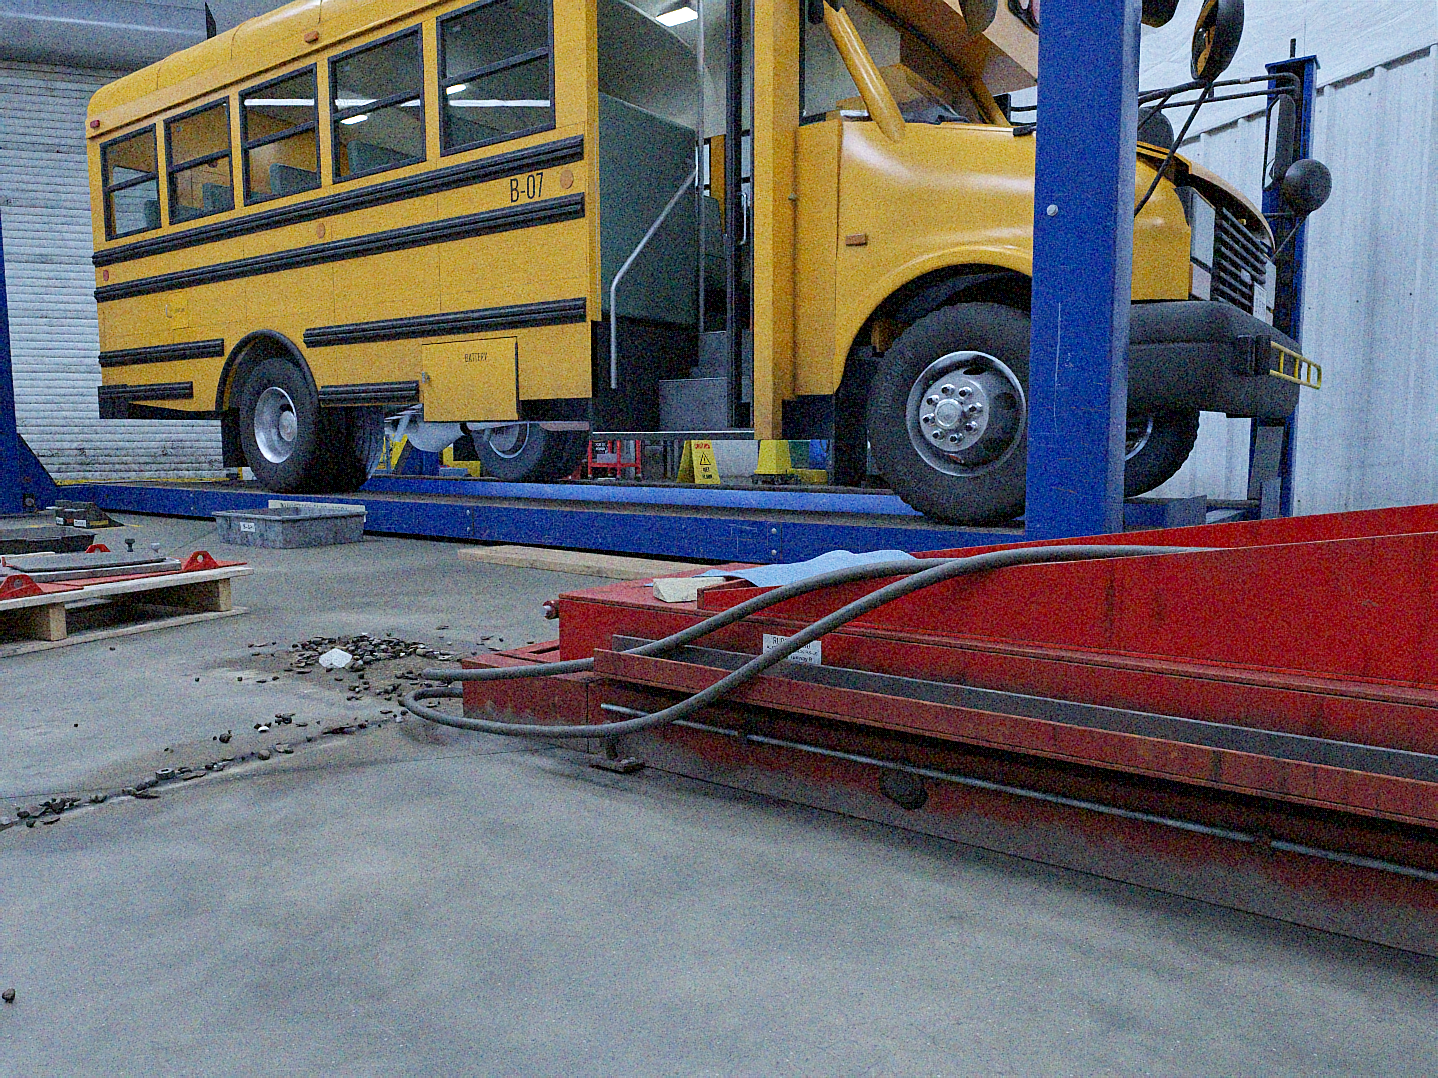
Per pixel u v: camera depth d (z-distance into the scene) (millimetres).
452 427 6461
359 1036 861
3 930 1050
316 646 2424
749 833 1299
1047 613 1170
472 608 3020
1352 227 5525
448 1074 810
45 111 10425
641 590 1624
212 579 2834
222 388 5961
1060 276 2488
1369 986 934
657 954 996
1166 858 1120
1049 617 1169
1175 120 6993
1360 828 1011
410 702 1736
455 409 4786
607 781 1497
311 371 5444
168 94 6061
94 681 2127
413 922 1064
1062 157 2461
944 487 3555
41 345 10609
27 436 10651
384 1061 827
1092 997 917
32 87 10371
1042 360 2530
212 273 5904
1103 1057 829
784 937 1029
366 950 1006
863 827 1318
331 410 5636
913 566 1262
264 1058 831
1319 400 5764
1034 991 927
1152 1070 811
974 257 3382
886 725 1207
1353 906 1018
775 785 1421
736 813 1368
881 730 1352
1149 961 980
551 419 4691
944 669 1224
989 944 1013
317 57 5183
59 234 10560
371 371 5140
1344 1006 901
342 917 1075
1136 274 3152
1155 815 1115
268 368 5730
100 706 1928
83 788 1476
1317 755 981
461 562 4135
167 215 6186
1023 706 1148
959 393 3372
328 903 1108
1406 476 5250
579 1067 818
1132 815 1126
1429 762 928
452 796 1437
